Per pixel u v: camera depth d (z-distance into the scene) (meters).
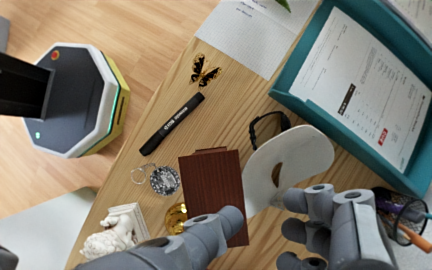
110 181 0.333
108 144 1.054
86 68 0.795
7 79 0.555
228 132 0.333
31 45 1.056
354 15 0.328
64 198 0.825
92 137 0.802
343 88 0.326
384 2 0.269
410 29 0.267
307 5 0.332
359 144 0.267
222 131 0.333
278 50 0.332
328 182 0.332
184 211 0.315
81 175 1.054
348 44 0.325
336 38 0.325
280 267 0.109
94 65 0.795
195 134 0.333
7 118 1.056
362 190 0.074
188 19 1.054
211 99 0.333
